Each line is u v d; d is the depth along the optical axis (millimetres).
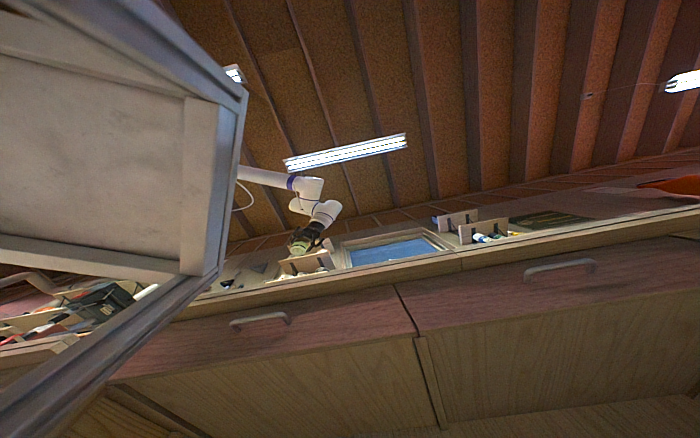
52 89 206
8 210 264
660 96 2258
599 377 366
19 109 214
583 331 303
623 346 323
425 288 364
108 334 177
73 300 1037
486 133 2446
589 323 294
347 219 2645
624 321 294
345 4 1872
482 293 322
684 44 2014
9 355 385
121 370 329
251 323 373
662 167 1962
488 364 336
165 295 238
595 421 440
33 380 136
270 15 1919
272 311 395
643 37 1921
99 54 167
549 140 2503
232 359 302
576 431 432
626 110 2188
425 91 2042
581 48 1977
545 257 375
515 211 1684
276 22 1942
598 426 433
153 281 278
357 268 418
